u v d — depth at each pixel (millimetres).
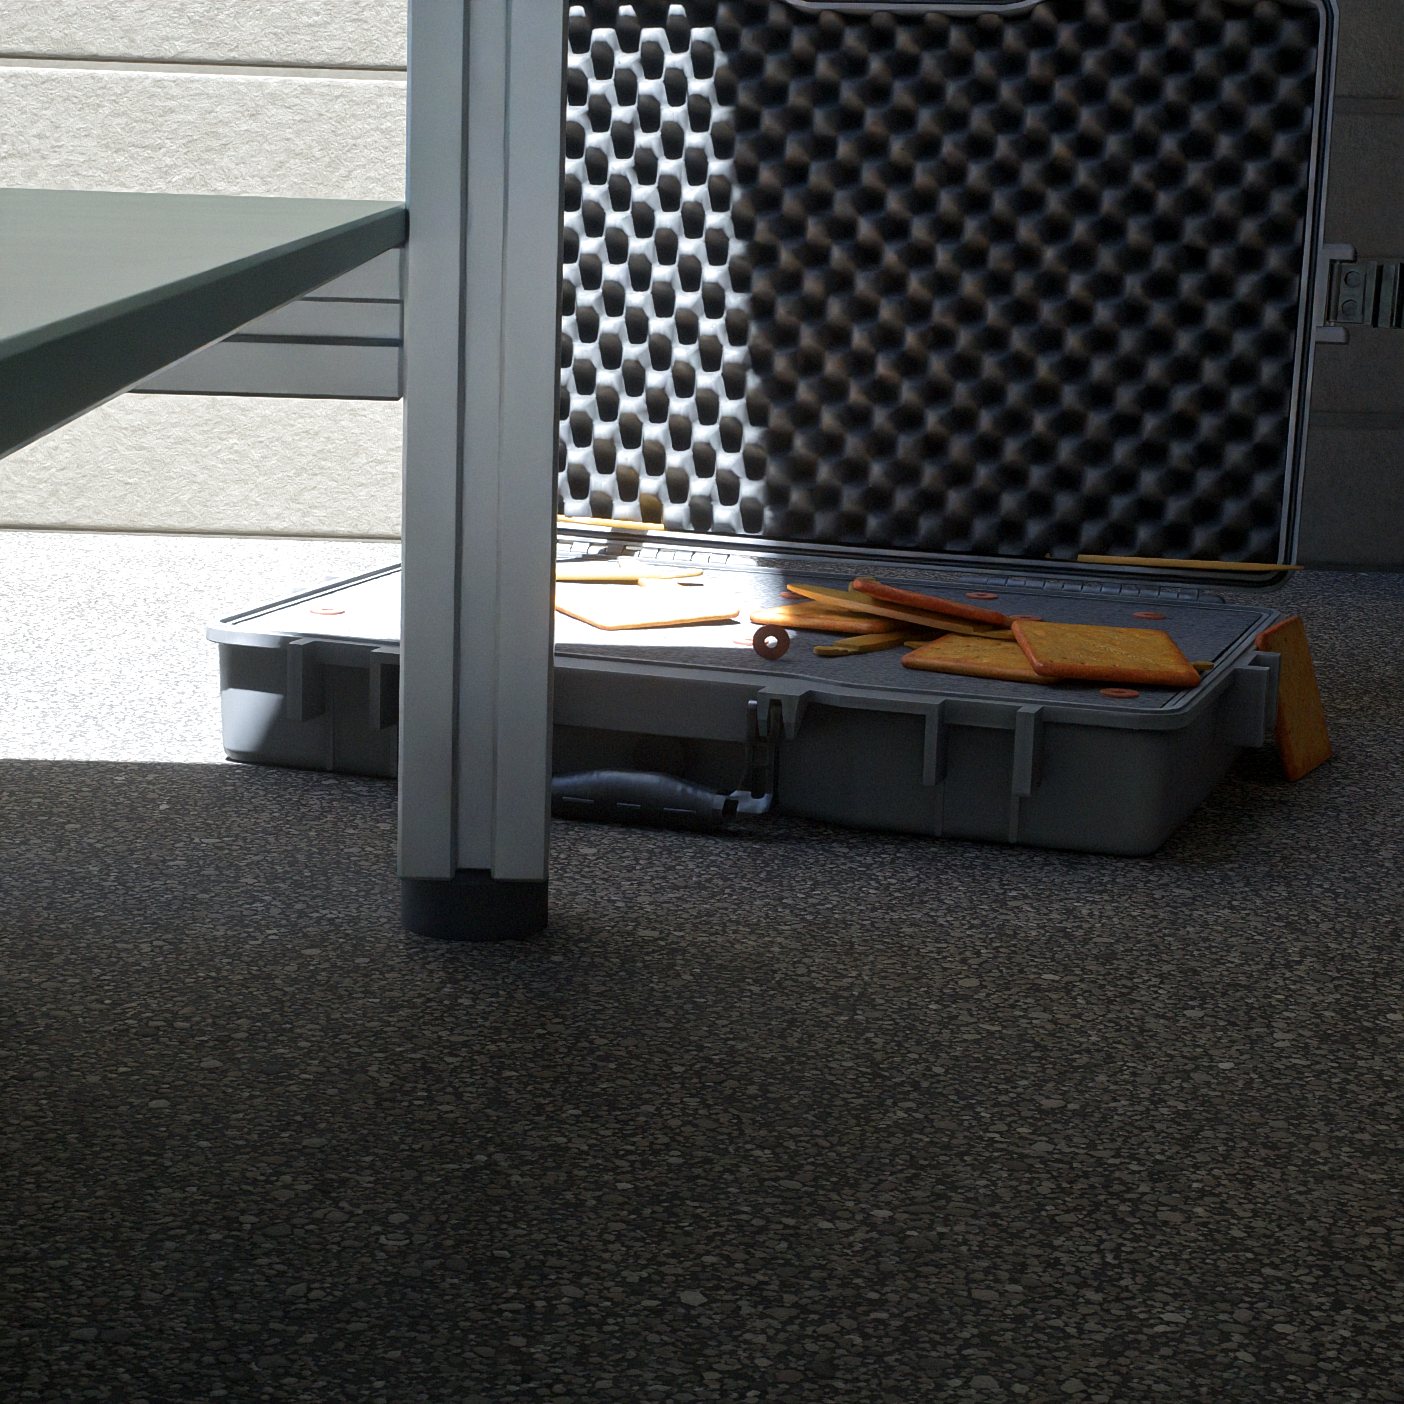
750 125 1420
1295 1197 733
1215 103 1344
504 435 911
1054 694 1098
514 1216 703
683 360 1415
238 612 1213
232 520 1849
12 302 348
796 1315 649
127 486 1844
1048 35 1374
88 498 1845
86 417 1835
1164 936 975
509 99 891
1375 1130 786
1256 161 1336
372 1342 627
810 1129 772
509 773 931
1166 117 1352
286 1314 641
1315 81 1332
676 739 1127
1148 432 1346
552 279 902
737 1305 653
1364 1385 622
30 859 1029
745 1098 795
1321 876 1064
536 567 919
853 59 1402
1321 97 1322
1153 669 1113
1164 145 1345
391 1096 788
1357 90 1806
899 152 1384
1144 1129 781
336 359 904
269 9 1790
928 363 1386
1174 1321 653
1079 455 1357
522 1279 664
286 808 1118
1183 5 1355
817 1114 784
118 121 1801
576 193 1447
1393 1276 684
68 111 1800
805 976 914
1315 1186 742
